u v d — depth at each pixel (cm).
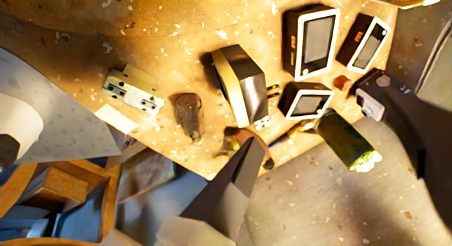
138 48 17.8
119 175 109.7
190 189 89.0
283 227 43.8
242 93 16.1
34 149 35.5
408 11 22.9
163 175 92.8
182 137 30.5
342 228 37.6
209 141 33.9
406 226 30.3
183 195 88.5
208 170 42.0
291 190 49.0
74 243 63.0
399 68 32.6
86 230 102.5
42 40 12.7
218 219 5.8
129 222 91.8
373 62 33.8
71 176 90.7
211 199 6.5
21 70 23.4
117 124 23.7
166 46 18.8
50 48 13.6
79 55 15.6
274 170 55.0
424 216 29.2
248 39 21.6
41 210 96.9
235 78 15.5
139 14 12.1
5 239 145.5
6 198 48.3
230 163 8.1
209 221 5.5
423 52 24.4
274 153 47.5
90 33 11.5
